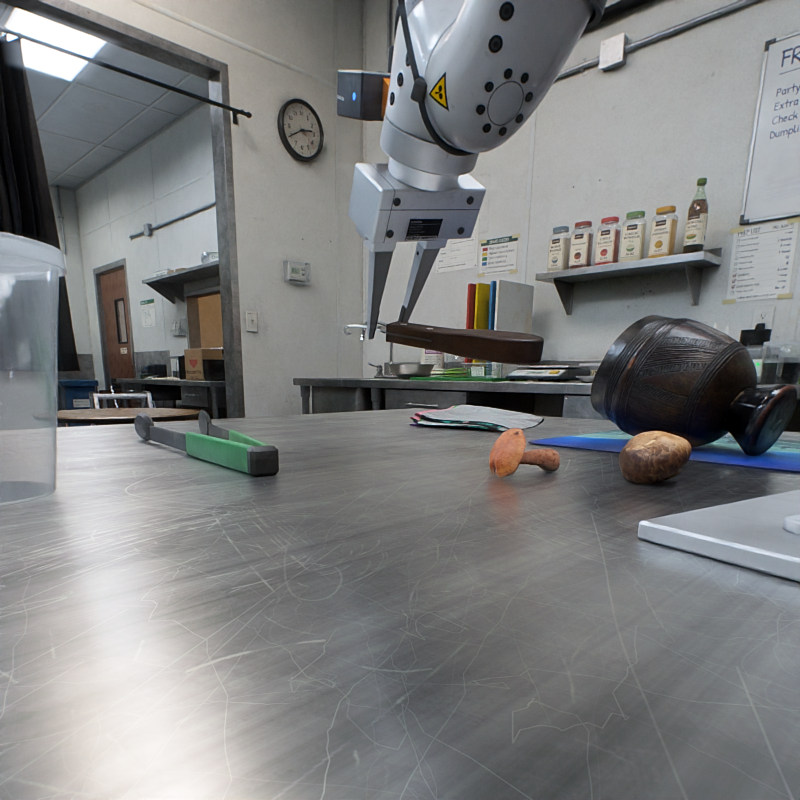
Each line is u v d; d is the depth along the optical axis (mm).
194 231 5346
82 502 337
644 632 171
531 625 176
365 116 470
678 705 134
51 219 2530
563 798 104
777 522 263
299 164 3395
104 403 7739
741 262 2319
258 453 416
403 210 458
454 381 2505
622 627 175
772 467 464
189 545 255
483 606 190
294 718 128
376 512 317
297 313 3567
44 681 143
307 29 3279
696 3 2292
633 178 2561
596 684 143
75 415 2413
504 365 2839
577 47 2645
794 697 137
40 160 2464
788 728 125
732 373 516
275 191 3321
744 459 508
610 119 2591
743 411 510
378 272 516
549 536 272
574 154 2731
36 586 206
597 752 117
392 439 664
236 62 3038
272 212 3331
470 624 176
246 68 3080
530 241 2962
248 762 114
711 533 244
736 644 164
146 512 314
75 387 7404
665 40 2389
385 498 353
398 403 2780
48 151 6036
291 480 410
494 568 227
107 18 2605
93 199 6907
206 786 107
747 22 2186
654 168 2494
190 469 453
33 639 165
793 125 2129
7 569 223
